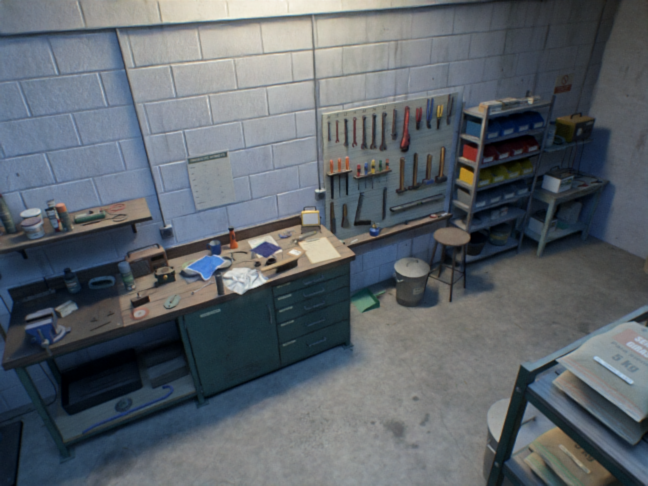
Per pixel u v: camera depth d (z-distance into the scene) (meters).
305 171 3.365
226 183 3.106
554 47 3.977
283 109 3.058
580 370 1.290
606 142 4.529
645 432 1.224
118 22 2.399
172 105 2.716
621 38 4.152
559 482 1.496
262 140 3.090
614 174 4.540
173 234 3.053
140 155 2.762
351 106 3.294
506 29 3.638
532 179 4.588
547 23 3.808
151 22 2.468
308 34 2.903
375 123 3.403
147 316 2.594
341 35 3.010
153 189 2.894
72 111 2.490
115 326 2.517
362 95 3.294
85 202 2.737
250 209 3.294
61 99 2.438
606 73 4.354
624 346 1.311
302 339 3.283
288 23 2.813
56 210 2.430
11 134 2.405
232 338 2.949
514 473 1.584
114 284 2.885
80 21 2.321
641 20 3.967
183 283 2.876
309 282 3.006
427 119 3.618
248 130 3.011
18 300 2.772
